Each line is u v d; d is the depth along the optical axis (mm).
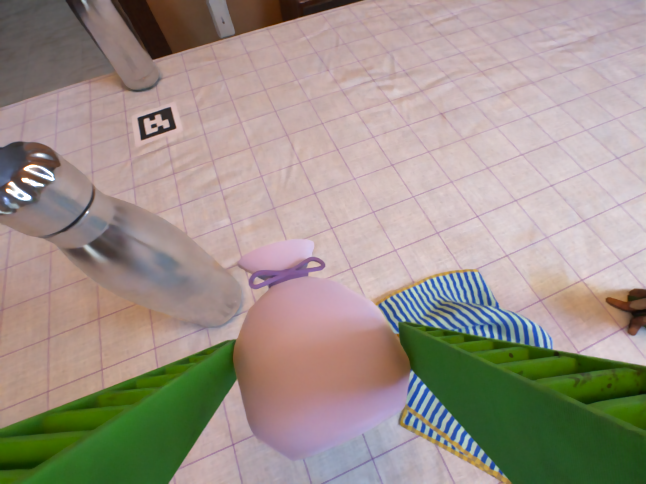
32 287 378
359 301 128
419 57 549
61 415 54
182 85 546
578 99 481
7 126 524
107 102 537
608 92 486
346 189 422
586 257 359
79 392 319
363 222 396
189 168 454
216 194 429
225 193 429
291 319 116
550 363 58
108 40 453
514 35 567
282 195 423
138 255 182
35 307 365
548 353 63
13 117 534
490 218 390
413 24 598
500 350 68
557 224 381
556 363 58
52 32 2117
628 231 371
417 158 441
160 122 504
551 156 431
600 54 531
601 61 522
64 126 514
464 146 447
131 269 183
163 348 336
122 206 176
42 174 126
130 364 330
